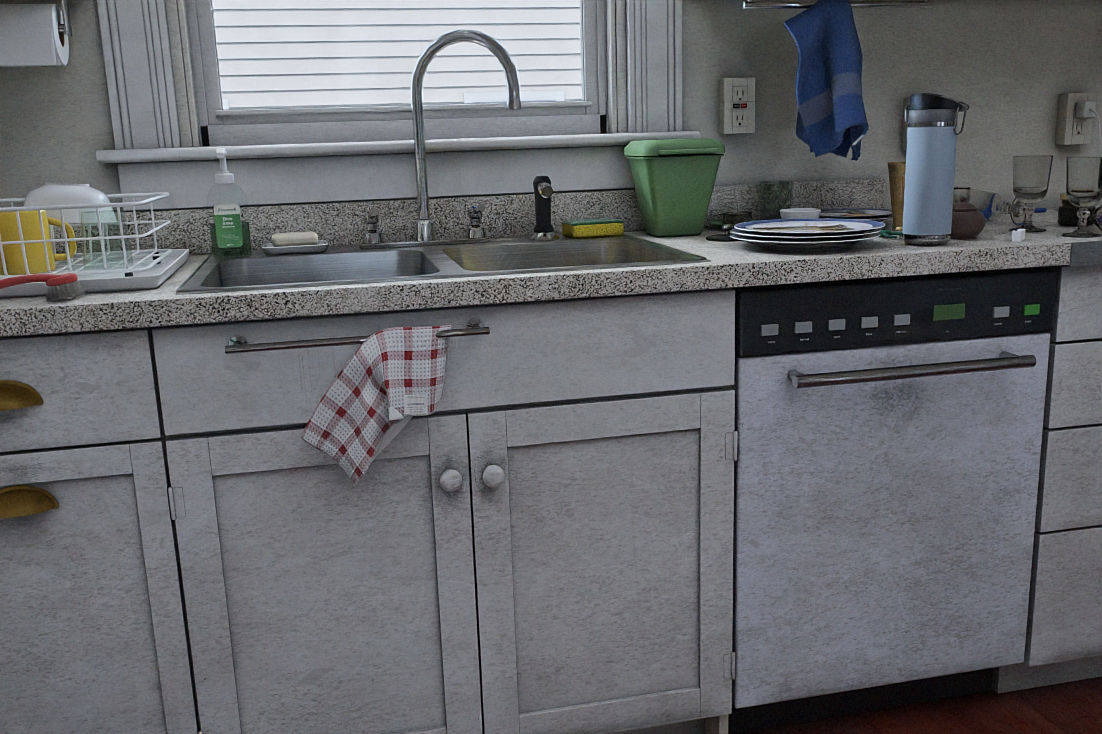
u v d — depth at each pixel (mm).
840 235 1707
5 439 1440
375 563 1612
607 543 1695
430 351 1497
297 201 2017
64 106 1903
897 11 2227
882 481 1780
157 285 1533
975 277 1730
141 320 1426
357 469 1488
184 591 1545
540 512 1656
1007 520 1858
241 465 1523
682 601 1751
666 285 1588
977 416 1795
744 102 2159
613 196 2155
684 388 1657
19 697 1531
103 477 1489
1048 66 2337
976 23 2275
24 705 1535
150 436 1483
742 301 1644
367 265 1926
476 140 2038
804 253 1706
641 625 1743
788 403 1706
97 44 1893
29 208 1495
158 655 1557
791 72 2203
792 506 1751
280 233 1944
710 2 2131
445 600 1644
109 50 1881
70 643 1531
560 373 1604
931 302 1721
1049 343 1796
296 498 1561
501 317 1563
